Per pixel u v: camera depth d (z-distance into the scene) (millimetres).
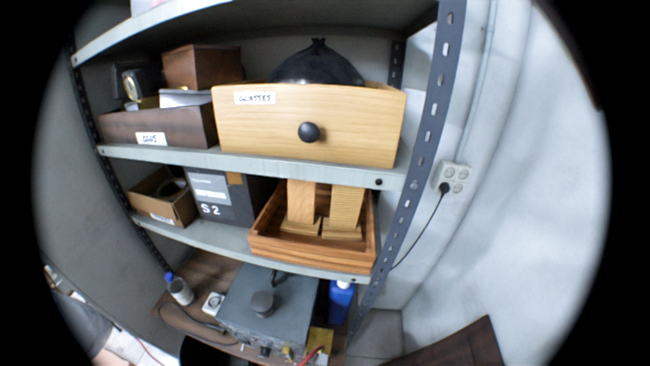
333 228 532
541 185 336
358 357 912
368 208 568
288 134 291
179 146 348
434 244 795
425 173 268
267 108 274
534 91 349
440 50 183
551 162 307
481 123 506
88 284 368
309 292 478
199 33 429
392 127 258
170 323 553
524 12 302
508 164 467
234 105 279
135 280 565
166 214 485
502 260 436
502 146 498
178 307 617
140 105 348
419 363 590
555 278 248
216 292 708
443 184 586
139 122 338
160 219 525
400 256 867
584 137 214
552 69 276
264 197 586
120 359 617
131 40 317
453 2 151
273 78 323
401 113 246
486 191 569
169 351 680
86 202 388
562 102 263
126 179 539
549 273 268
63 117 288
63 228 309
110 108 436
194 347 700
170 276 561
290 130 287
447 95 208
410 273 926
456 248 707
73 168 340
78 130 341
